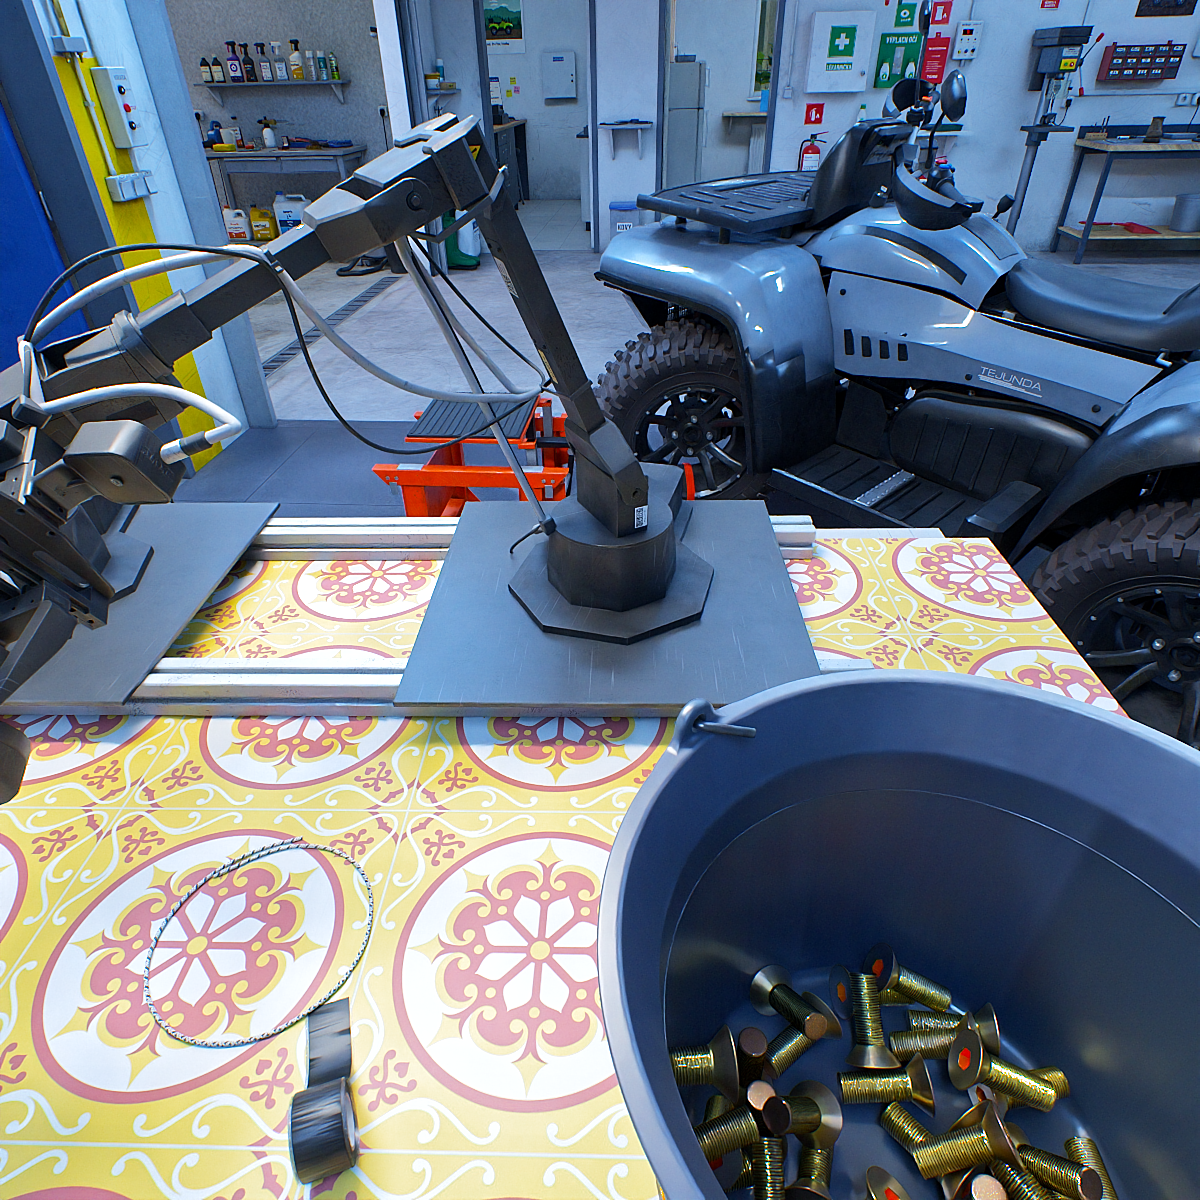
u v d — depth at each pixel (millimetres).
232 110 6758
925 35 2122
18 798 646
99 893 568
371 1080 459
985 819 420
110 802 640
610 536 733
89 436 437
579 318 5259
